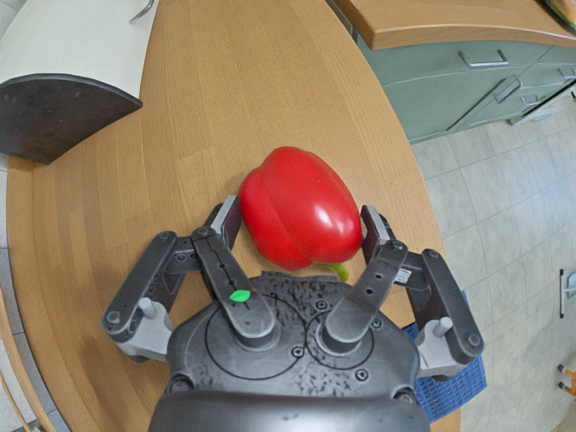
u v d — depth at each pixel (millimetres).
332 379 54
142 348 62
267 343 62
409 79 386
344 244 123
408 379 51
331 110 201
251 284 76
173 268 106
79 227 245
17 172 249
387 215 187
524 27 162
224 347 61
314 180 129
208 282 89
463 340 58
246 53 221
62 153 262
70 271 245
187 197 217
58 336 249
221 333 65
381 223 122
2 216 212
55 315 251
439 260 95
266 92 213
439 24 189
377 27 200
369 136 194
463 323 64
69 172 258
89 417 224
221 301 69
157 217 222
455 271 967
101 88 177
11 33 95
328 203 124
